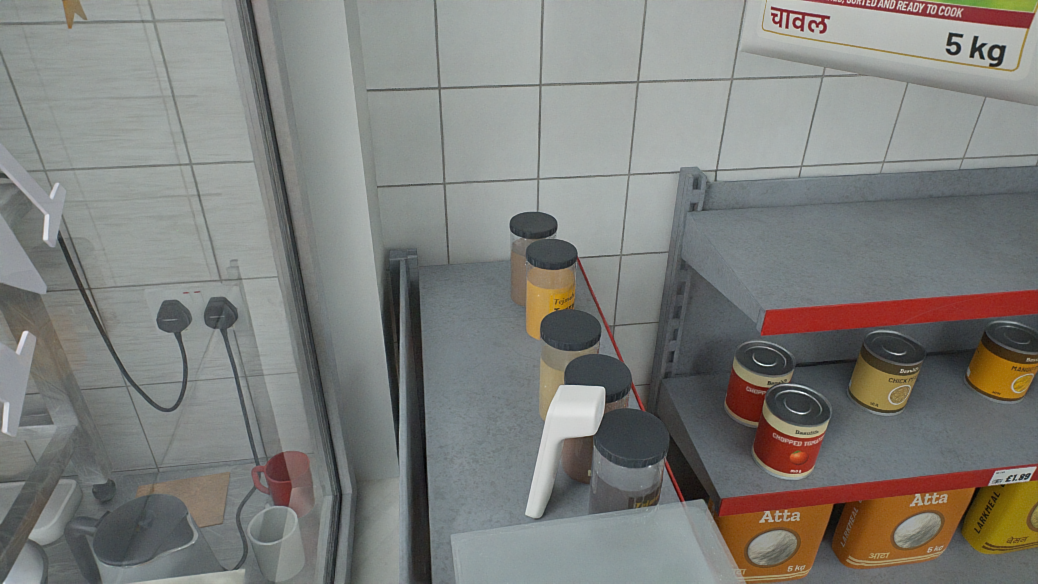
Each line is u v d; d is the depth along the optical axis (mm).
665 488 730
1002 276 977
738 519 1304
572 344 733
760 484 1111
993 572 1442
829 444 1188
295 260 840
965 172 1204
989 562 1463
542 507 680
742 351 1216
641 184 1156
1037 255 1029
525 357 917
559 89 1052
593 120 1085
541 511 683
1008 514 1408
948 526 1393
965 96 1155
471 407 833
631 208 1178
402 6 959
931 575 1435
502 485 731
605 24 1011
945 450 1178
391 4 956
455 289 1057
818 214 1139
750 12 644
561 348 738
